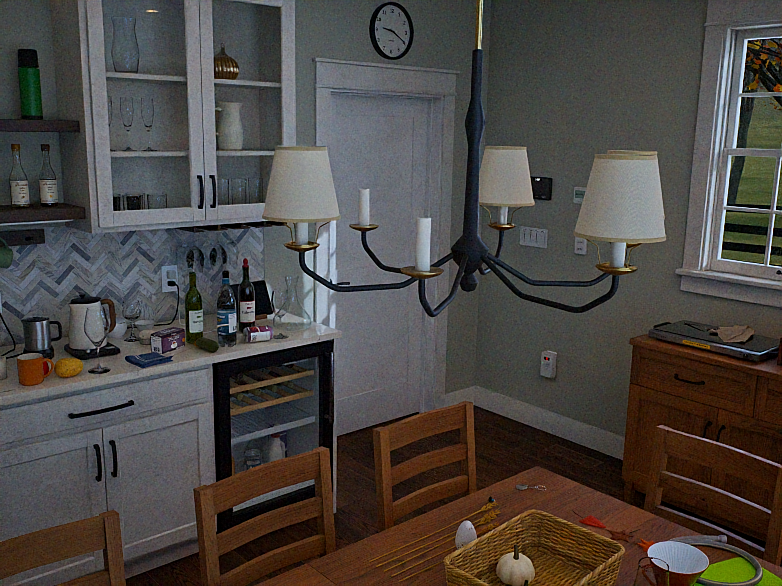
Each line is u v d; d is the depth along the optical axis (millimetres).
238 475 1989
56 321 3051
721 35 3704
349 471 4213
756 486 3372
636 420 3779
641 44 4040
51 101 3183
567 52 4387
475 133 1327
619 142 4207
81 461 2877
